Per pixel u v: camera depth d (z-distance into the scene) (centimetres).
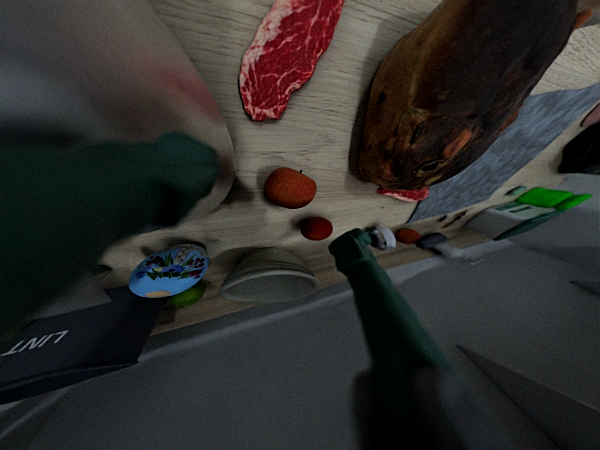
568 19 7.5
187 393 23.7
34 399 20.6
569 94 20.3
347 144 16.8
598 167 35.4
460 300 38.8
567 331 32.4
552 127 24.8
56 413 21.8
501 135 22.7
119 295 22.5
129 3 5.5
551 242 54.7
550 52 8.2
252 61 9.7
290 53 9.8
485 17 6.8
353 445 19.7
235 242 24.1
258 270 20.0
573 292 41.4
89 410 22.0
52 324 18.5
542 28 7.2
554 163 36.6
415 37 9.0
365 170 18.1
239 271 19.9
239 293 24.8
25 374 14.4
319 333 31.5
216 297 37.3
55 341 16.9
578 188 47.3
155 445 19.5
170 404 22.6
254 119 12.0
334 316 34.8
